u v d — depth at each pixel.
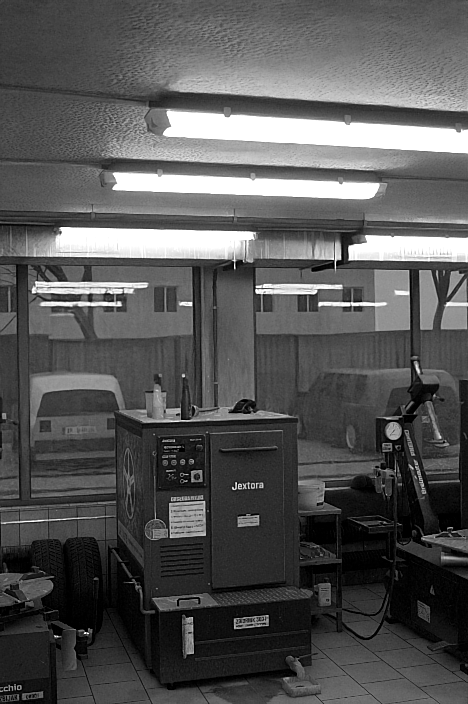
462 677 4.858
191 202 4.653
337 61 2.385
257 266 6.175
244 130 2.739
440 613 5.271
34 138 3.199
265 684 4.812
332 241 5.795
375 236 5.714
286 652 4.892
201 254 5.622
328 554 5.744
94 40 2.195
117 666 5.118
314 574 6.735
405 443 6.157
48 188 4.187
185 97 2.703
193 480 4.984
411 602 5.632
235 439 5.052
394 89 2.652
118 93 2.656
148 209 4.862
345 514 6.622
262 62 2.386
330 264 6.016
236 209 4.908
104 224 5.250
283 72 2.476
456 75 2.518
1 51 2.261
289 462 5.182
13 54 2.286
